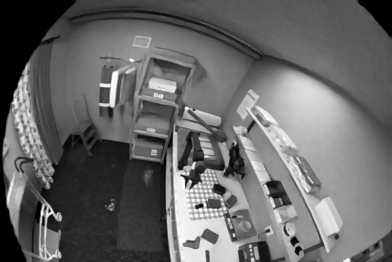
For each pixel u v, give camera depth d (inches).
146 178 79.55
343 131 25.79
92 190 54.76
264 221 47.74
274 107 51.13
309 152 36.05
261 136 56.71
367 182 18.28
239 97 76.12
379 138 15.35
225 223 45.70
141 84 62.73
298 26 13.20
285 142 36.51
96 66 42.20
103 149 74.69
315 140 34.36
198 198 48.08
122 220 55.37
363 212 17.63
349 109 23.41
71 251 26.94
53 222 27.28
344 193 24.05
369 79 9.18
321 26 8.51
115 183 66.15
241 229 44.07
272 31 22.83
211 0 16.27
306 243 30.35
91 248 36.00
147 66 55.04
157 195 75.89
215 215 46.25
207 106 85.55
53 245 19.95
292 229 31.28
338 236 21.51
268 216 46.61
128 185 69.99
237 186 61.48
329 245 19.11
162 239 60.03
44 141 31.30
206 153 61.23
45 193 30.54
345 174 24.65
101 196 56.33
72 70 33.86
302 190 28.48
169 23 40.23
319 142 33.05
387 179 12.67
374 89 9.65
